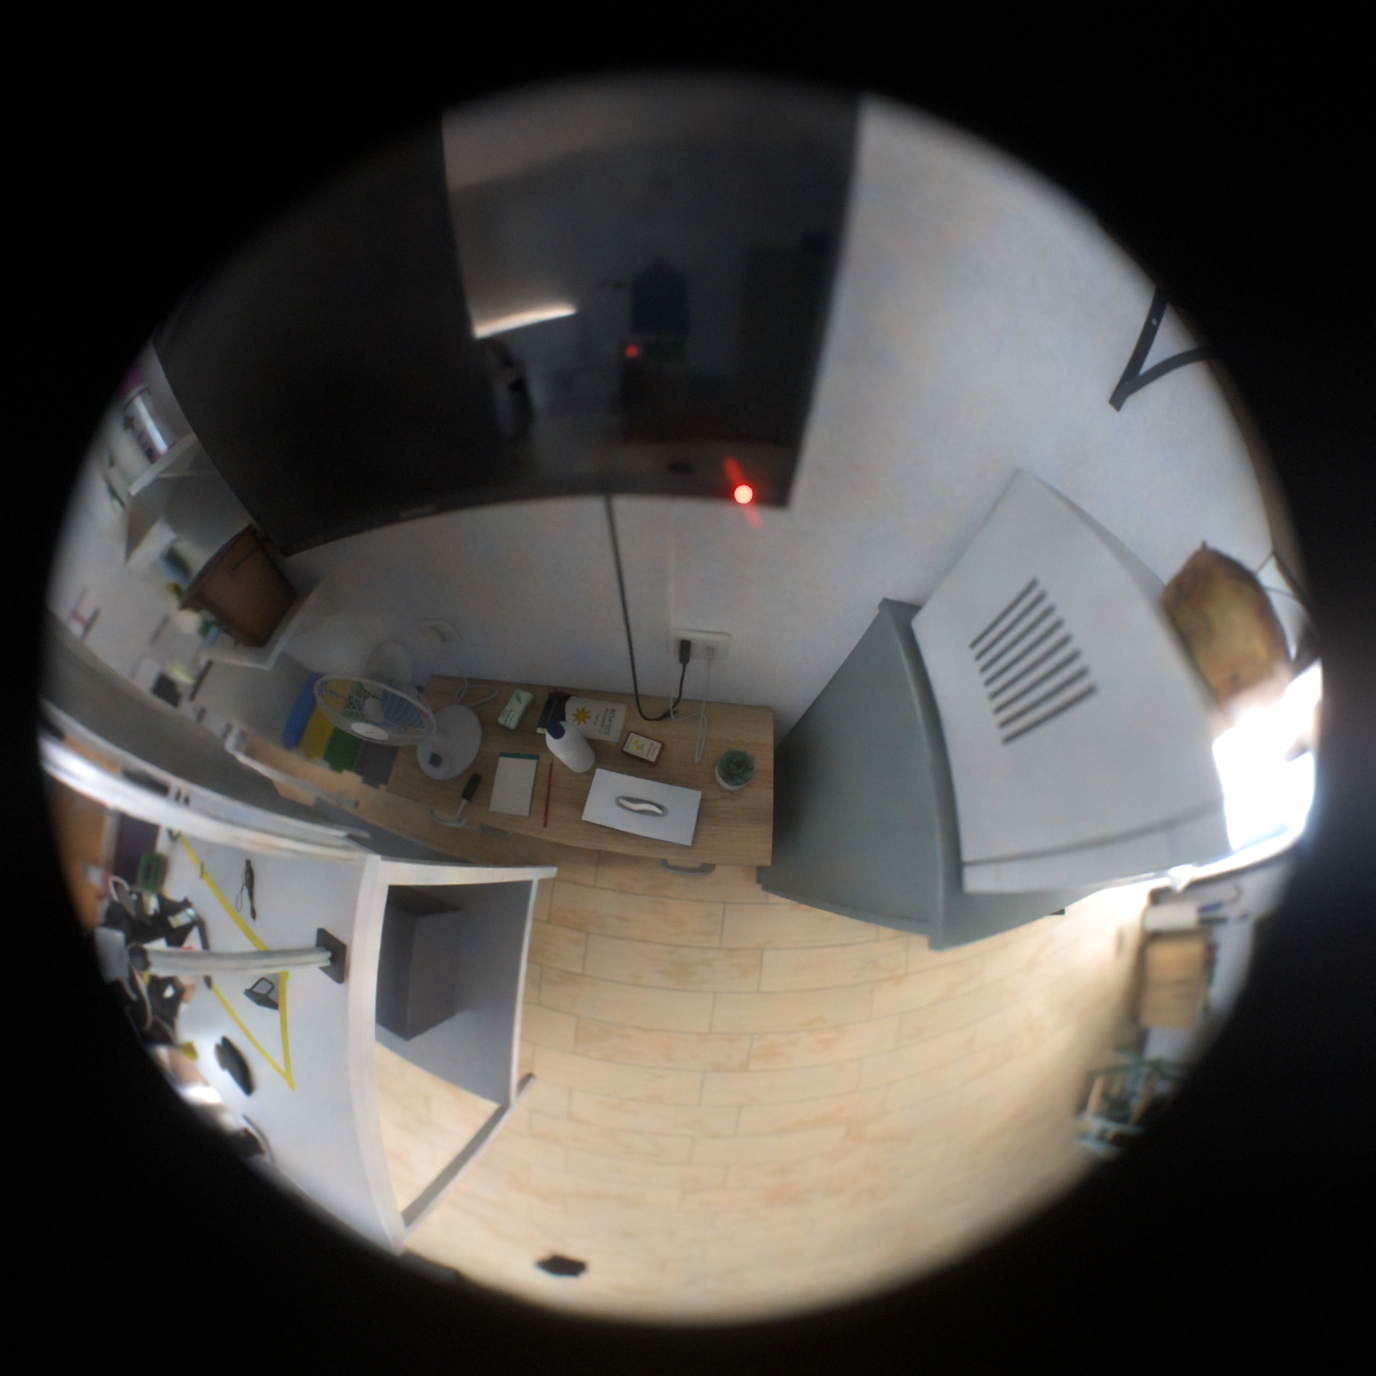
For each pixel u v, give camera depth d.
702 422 0.177
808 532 0.364
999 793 0.209
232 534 0.282
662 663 0.673
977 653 0.258
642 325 0.119
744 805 0.671
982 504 0.258
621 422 0.180
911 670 0.365
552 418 0.175
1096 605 0.117
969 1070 0.483
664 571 0.455
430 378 0.130
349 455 0.167
